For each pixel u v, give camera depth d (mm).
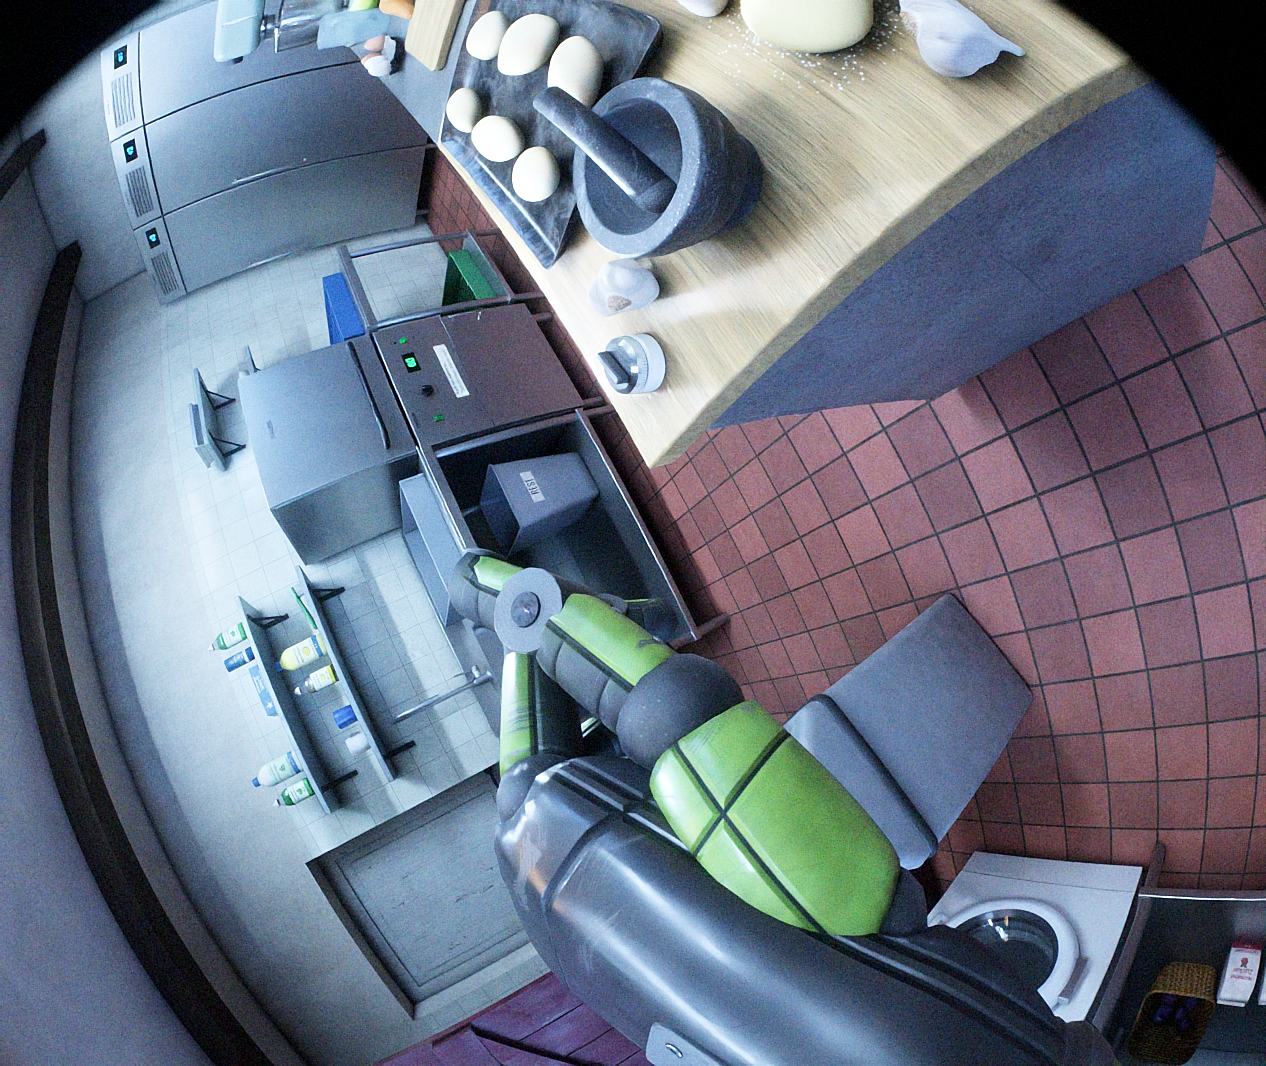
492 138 332
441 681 2197
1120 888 721
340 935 1868
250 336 1943
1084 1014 531
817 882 55
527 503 1808
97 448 1557
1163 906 542
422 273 2368
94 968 790
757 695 2016
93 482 1554
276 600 1949
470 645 2245
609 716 82
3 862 590
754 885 58
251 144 1011
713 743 68
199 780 1721
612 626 83
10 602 923
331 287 1558
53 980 579
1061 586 792
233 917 1685
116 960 920
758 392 460
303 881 1847
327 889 1954
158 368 1709
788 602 1626
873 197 175
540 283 494
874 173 161
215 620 1826
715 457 1590
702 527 1833
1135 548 594
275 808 1848
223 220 1397
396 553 2182
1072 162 90
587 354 499
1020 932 898
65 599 1361
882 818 738
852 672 892
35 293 743
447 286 2037
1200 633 498
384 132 1425
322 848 1902
